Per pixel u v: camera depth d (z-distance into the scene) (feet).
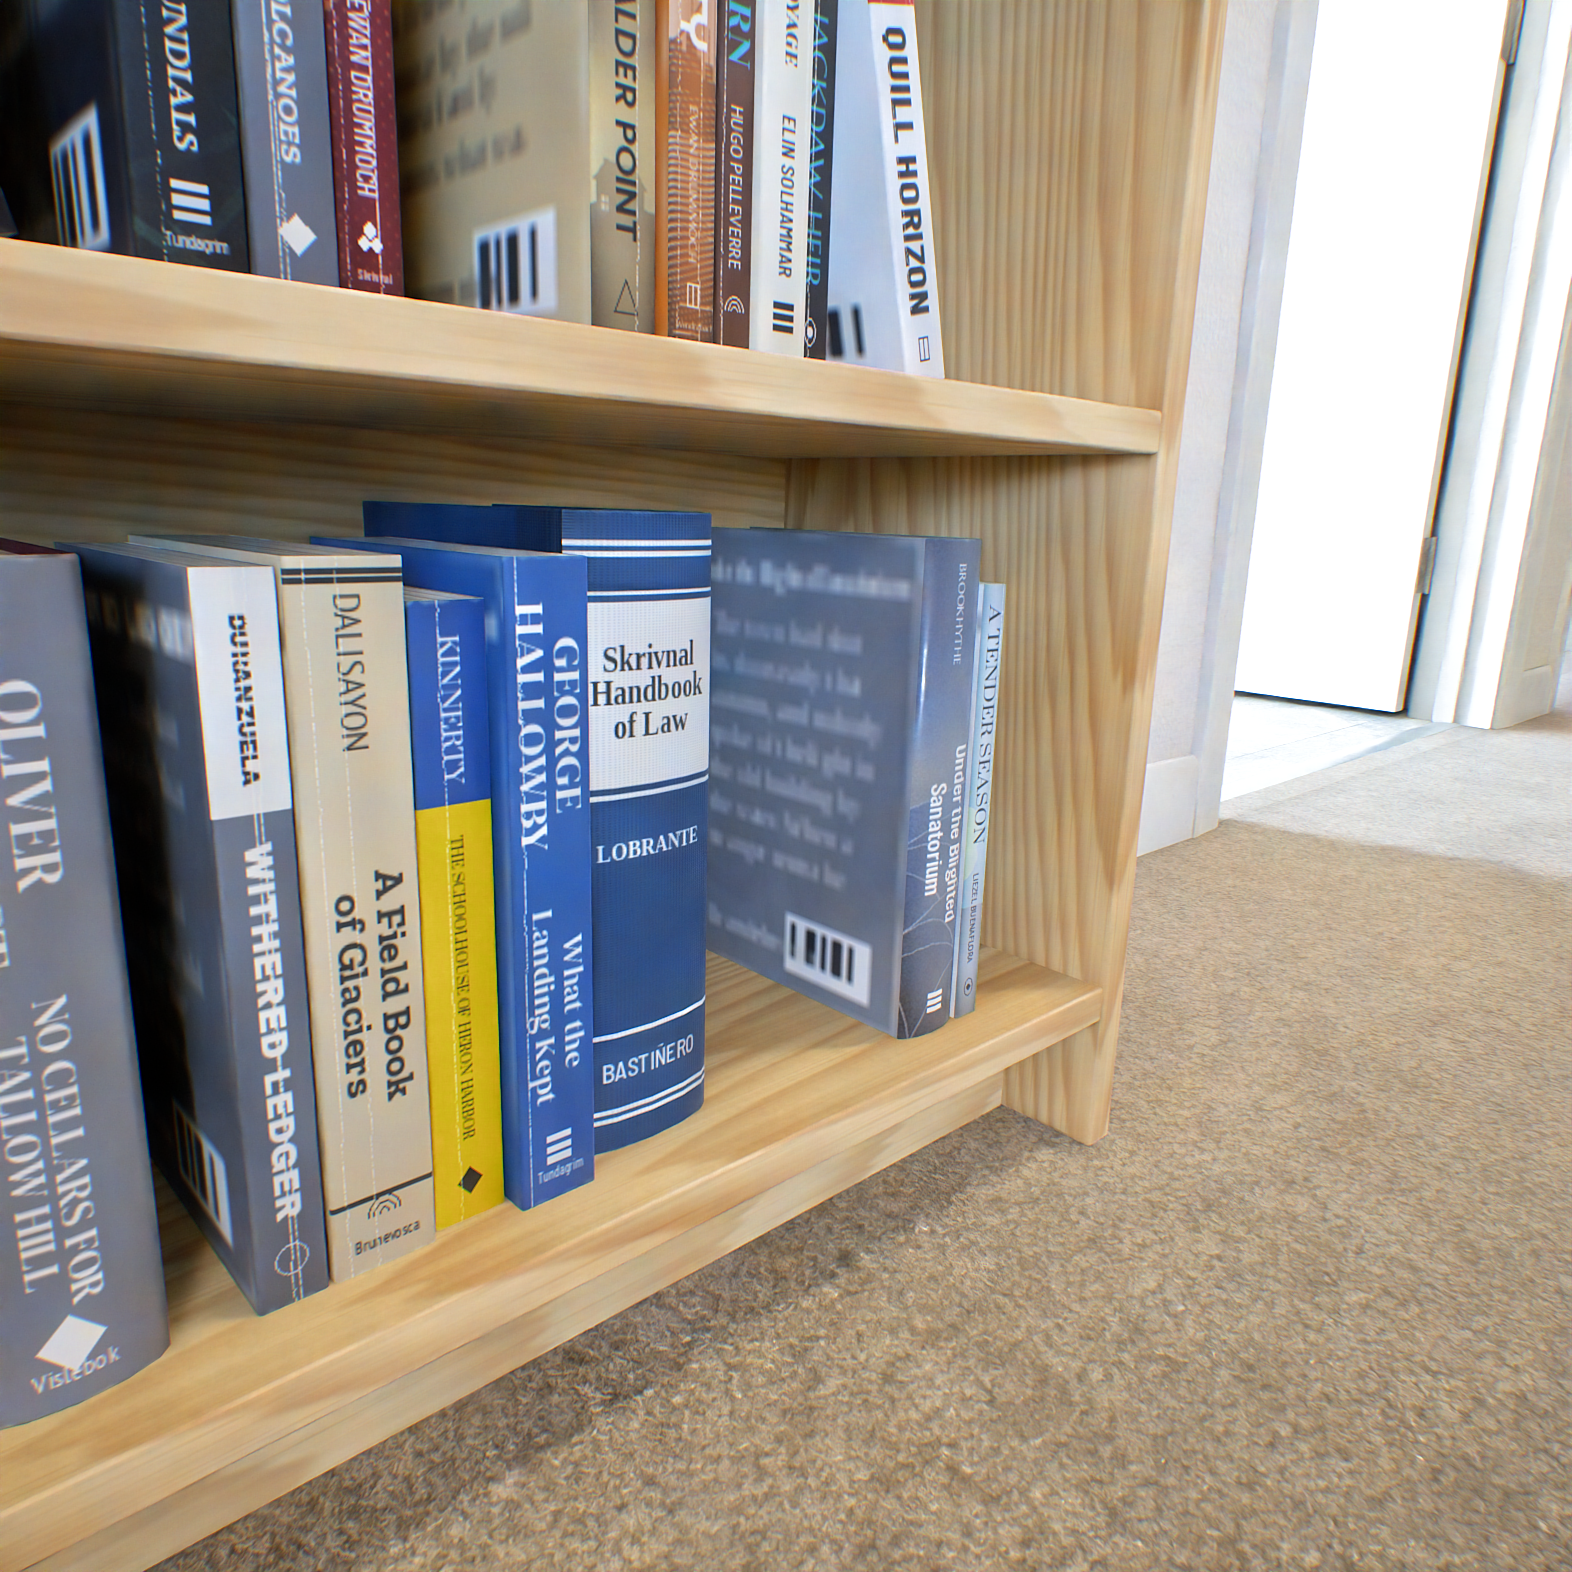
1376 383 5.990
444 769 1.086
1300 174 6.119
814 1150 1.418
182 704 0.955
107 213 0.850
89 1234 0.929
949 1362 1.419
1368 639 6.199
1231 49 3.103
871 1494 1.226
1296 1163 1.881
